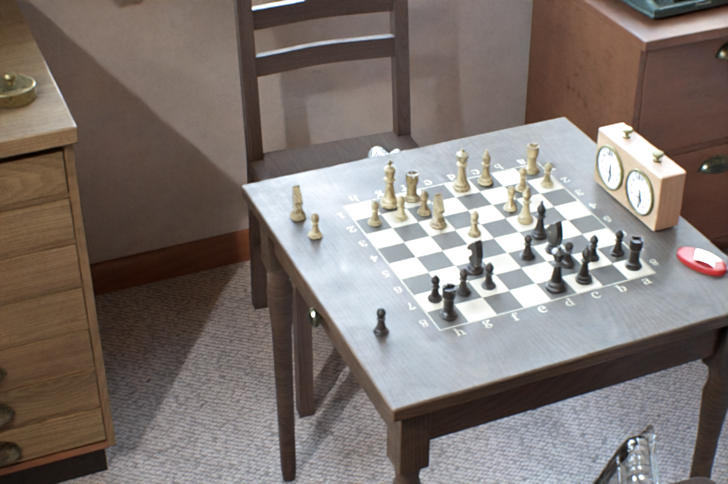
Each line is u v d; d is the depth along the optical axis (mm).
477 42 3443
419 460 1990
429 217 2317
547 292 2121
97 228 3279
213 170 3327
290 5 2903
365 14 3266
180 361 3131
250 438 2898
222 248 3443
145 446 2877
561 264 2095
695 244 2238
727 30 3025
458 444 2876
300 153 3057
